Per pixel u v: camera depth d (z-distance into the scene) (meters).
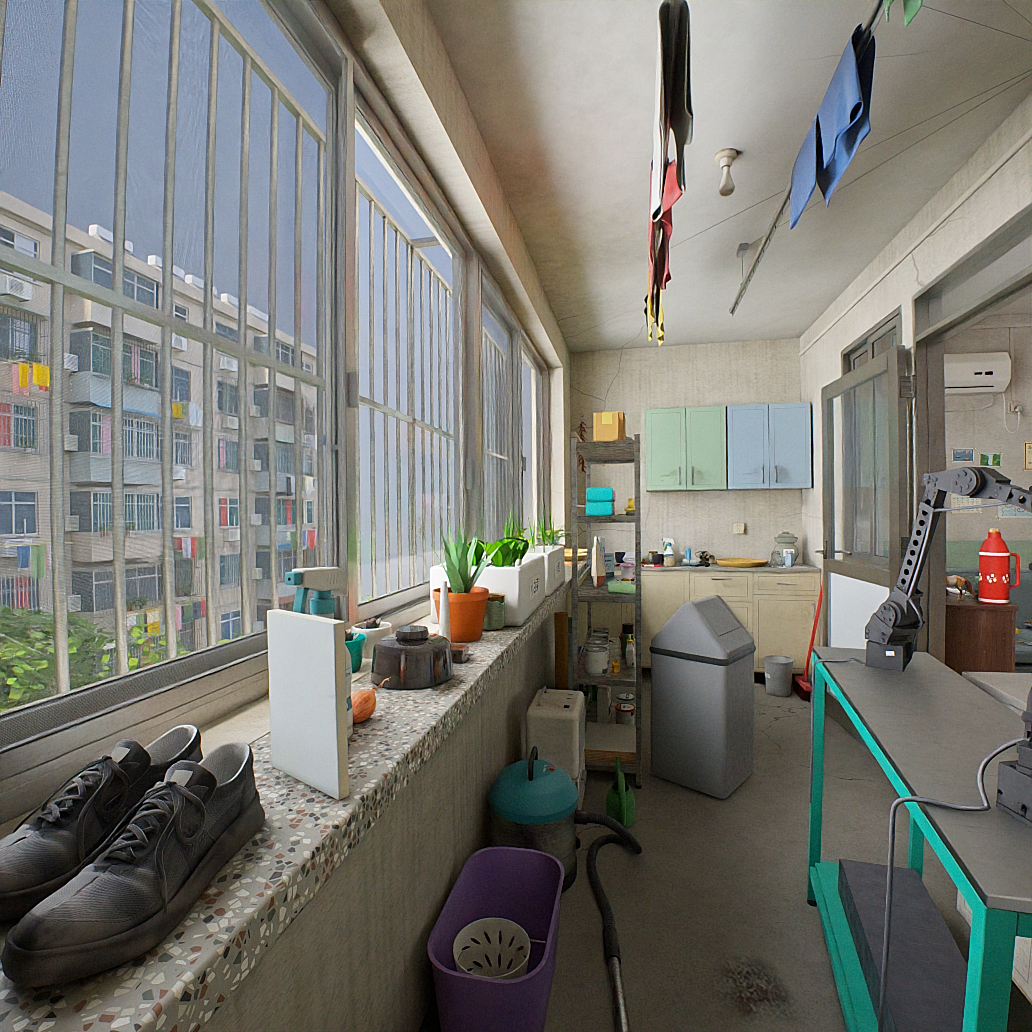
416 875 1.257
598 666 2.484
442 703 0.869
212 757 0.520
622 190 2.199
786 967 1.408
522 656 2.494
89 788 0.459
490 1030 1.115
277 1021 0.745
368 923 1.022
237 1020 0.668
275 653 0.634
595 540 2.926
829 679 1.412
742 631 2.486
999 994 0.549
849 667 1.422
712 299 3.363
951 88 1.597
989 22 1.351
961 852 0.630
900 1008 1.008
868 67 1.246
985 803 0.708
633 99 1.691
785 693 3.564
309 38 1.133
